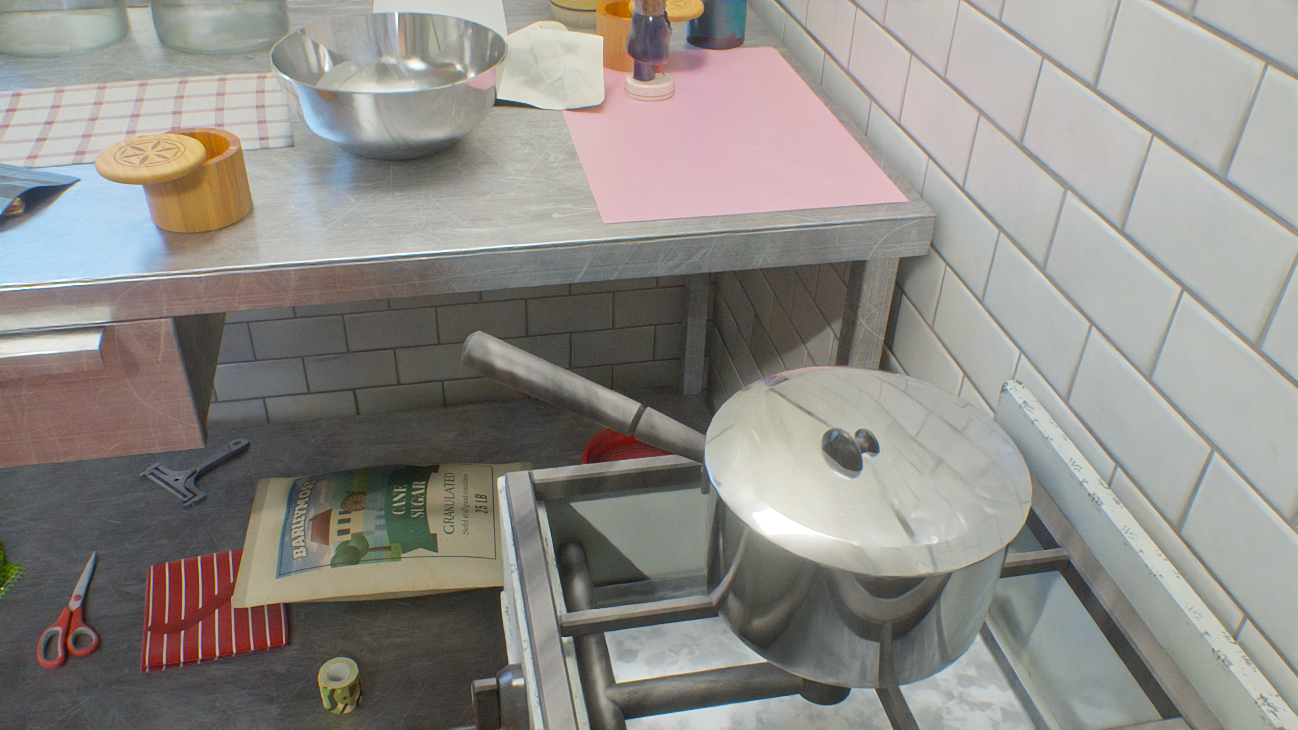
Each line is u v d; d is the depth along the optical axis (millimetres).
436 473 1638
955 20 1003
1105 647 718
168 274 921
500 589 1583
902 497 590
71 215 996
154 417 1007
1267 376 666
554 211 1022
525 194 1049
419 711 1410
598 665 726
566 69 1219
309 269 943
